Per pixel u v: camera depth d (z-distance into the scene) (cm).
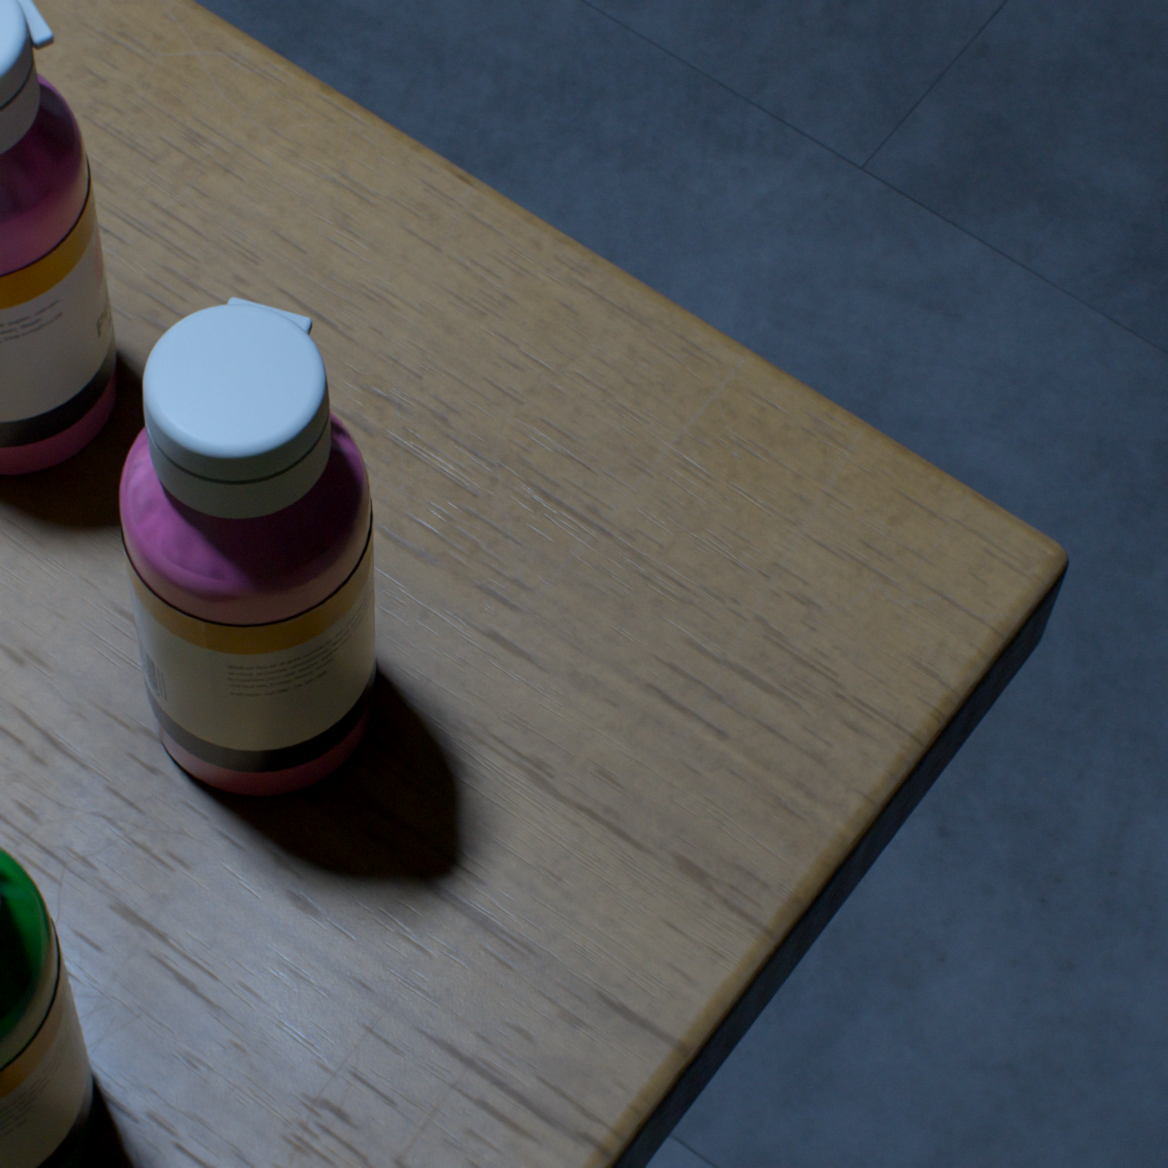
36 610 50.6
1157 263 153.0
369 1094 46.9
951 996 133.8
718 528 51.9
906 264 152.3
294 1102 46.7
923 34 159.3
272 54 56.4
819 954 134.5
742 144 155.4
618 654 50.7
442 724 49.9
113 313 53.4
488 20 158.5
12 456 51.1
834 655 50.9
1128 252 153.3
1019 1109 131.5
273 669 45.2
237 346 41.8
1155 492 146.6
